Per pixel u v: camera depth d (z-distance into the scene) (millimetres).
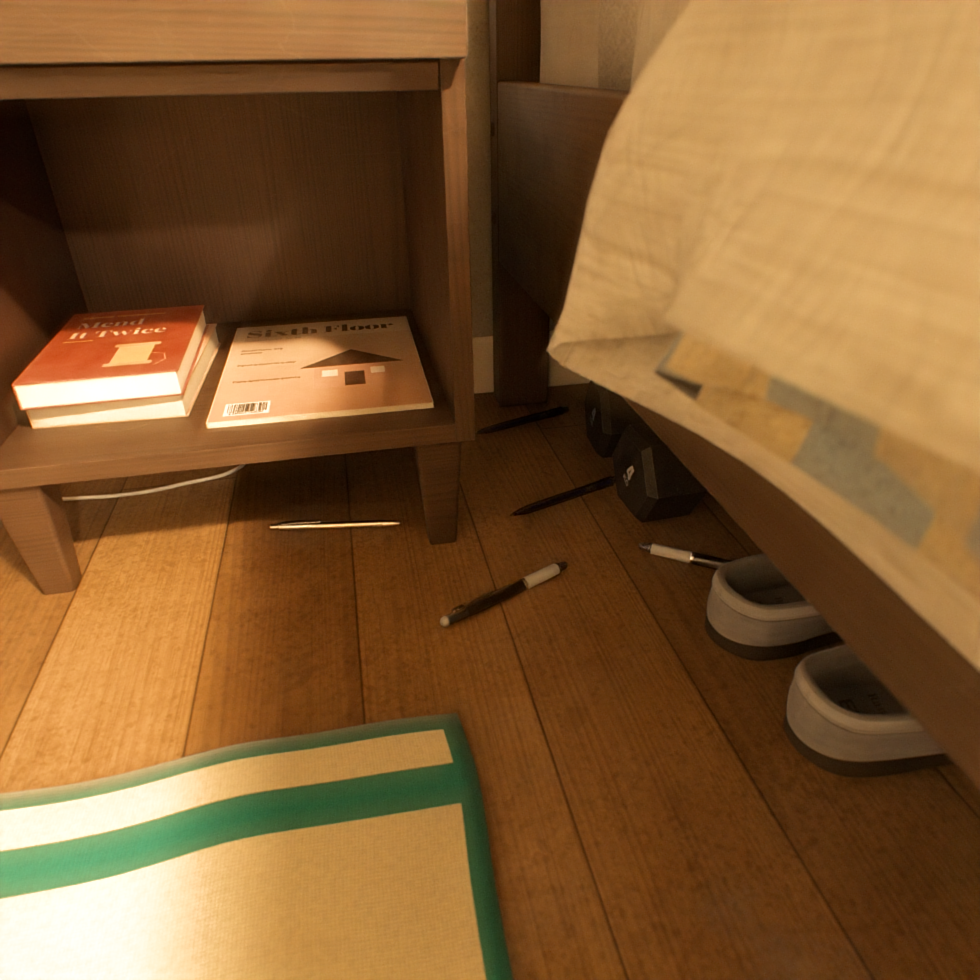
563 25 679
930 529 213
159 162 810
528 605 646
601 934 402
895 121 158
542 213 691
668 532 743
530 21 785
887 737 468
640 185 265
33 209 746
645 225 271
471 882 420
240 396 696
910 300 149
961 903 415
